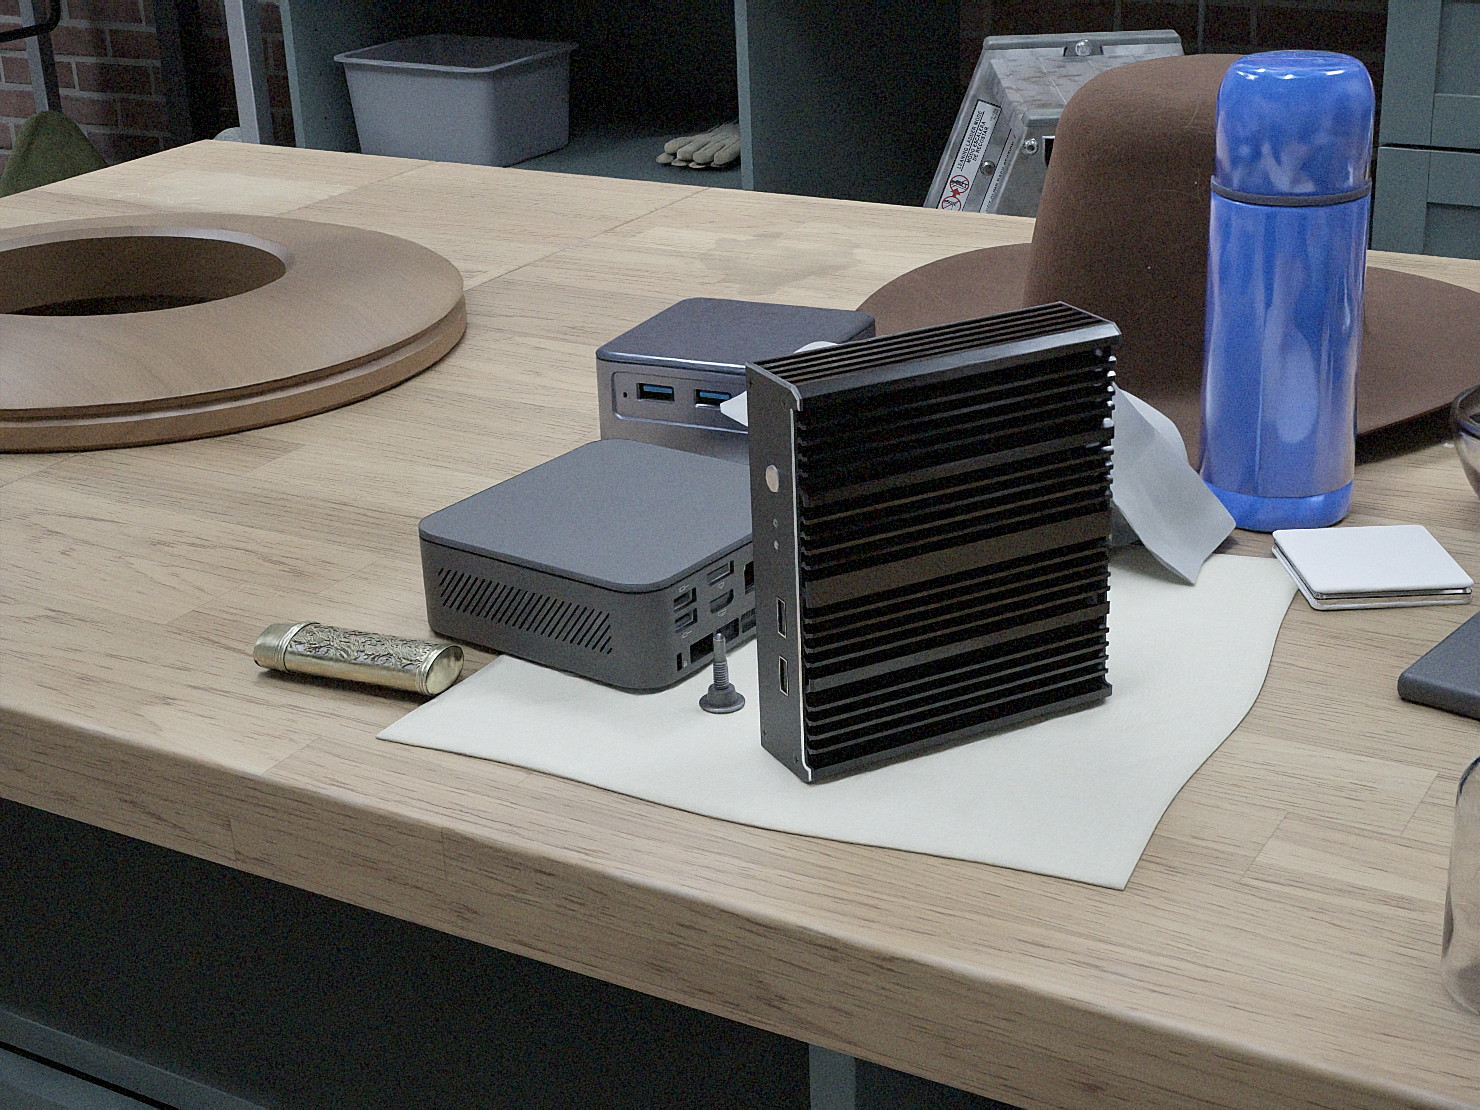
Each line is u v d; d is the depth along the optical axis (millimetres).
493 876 751
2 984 1008
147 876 1092
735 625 872
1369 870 704
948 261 1318
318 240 1339
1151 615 889
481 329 1304
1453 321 1220
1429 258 1363
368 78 3210
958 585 767
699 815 754
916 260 1407
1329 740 786
